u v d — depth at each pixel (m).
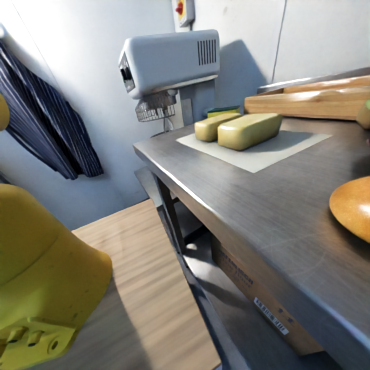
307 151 0.184
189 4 0.734
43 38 0.706
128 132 1.089
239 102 0.751
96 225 0.402
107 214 1.318
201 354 0.165
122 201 1.329
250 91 0.676
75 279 0.207
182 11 0.757
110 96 0.938
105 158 1.093
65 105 0.841
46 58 0.739
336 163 0.151
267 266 0.089
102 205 1.254
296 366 0.424
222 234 0.129
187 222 1.039
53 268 0.182
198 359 0.162
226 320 0.538
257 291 0.476
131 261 0.284
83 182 1.094
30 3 0.646
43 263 0.172
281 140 0.229
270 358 0.445
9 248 0.145
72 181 1.054
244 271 0.492
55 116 0.797
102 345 0.189
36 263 0.166
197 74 0.624
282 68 0.535
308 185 0.133
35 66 0.733
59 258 0.190
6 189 0.153
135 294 0.232
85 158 0.969
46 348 0.192
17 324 0.167
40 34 0.697
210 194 0.153
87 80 0.850
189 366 0.159
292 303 0.083
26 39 0.682
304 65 0.480
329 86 0.335
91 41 0.788
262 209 0.121
